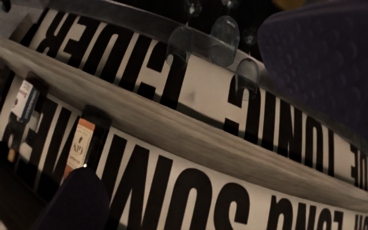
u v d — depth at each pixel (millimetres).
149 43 612
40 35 551
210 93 595
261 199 522
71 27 583
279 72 55
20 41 489
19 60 299
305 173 312
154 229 452
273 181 408
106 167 476
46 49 539
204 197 499
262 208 514
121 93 296
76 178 61
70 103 471
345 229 532
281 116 622
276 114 620
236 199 511
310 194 433
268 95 637
